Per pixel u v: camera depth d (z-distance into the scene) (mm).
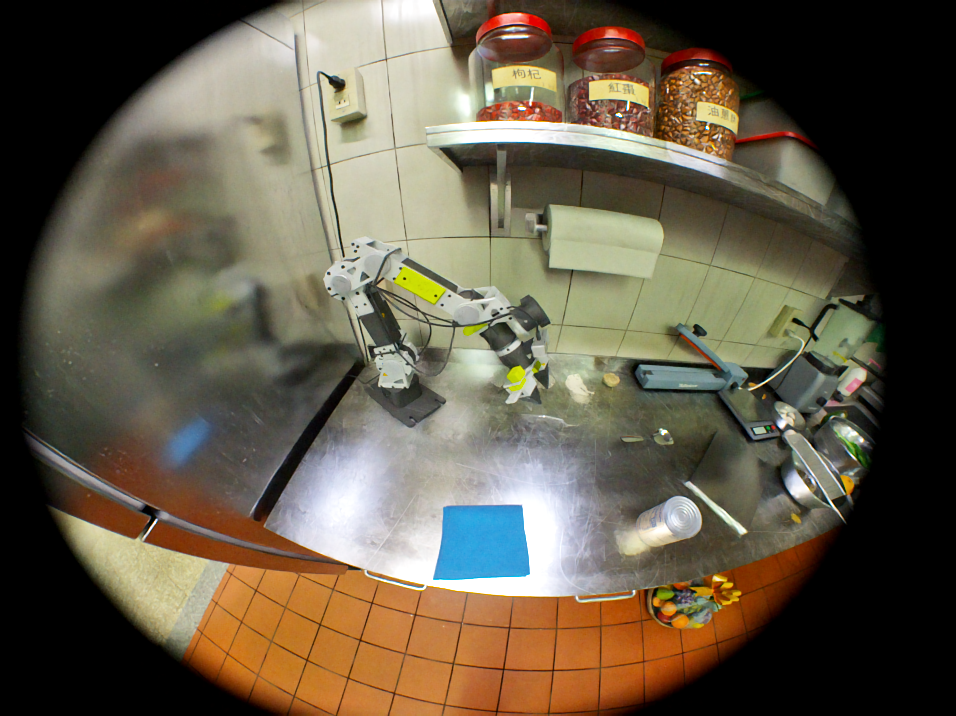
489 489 414
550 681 317
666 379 552
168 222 173
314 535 327
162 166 130
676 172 218
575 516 343
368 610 615
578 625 501
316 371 571
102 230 96
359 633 519
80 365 99
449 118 326
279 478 422
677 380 543
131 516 123
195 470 239
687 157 146
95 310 111
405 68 246
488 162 359
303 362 521
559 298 573
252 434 368
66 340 82
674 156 152
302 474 441
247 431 357
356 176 434
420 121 335
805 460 209
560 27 133
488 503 389
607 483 386
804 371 349
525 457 468
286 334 459
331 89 255
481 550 309
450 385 677
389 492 416
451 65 237
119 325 142
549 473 429
